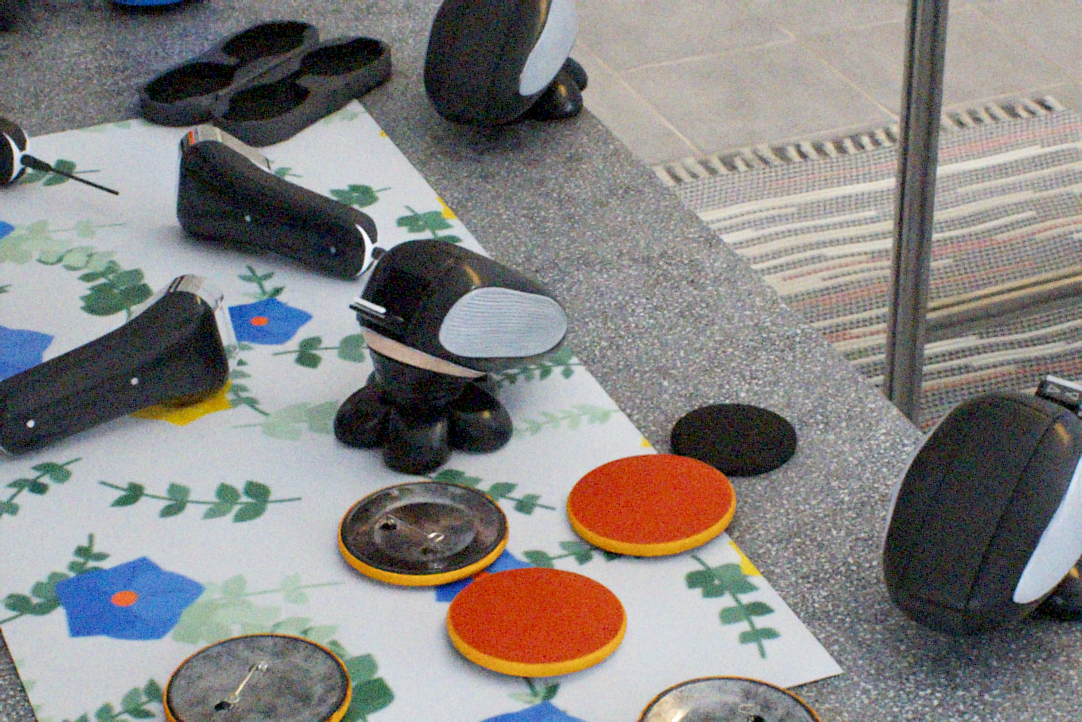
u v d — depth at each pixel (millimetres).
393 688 1043
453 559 1108
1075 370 3043
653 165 3537
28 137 1429
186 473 1182
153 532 1141
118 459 1192
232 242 1374
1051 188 3447
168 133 1490
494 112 1445
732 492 1144
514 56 1443
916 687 1042
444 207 1406
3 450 1188
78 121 1509
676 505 1134
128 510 1156
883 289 3216
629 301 1317
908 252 2681
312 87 1508
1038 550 1025
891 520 1054
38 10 1652
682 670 1051
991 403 1058
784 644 1065
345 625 1080
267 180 1341
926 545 1039
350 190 1425
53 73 1568
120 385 1198
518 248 1367
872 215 3387
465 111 1447
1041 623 1078
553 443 1200
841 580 1106
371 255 1326
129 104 1528
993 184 3459
